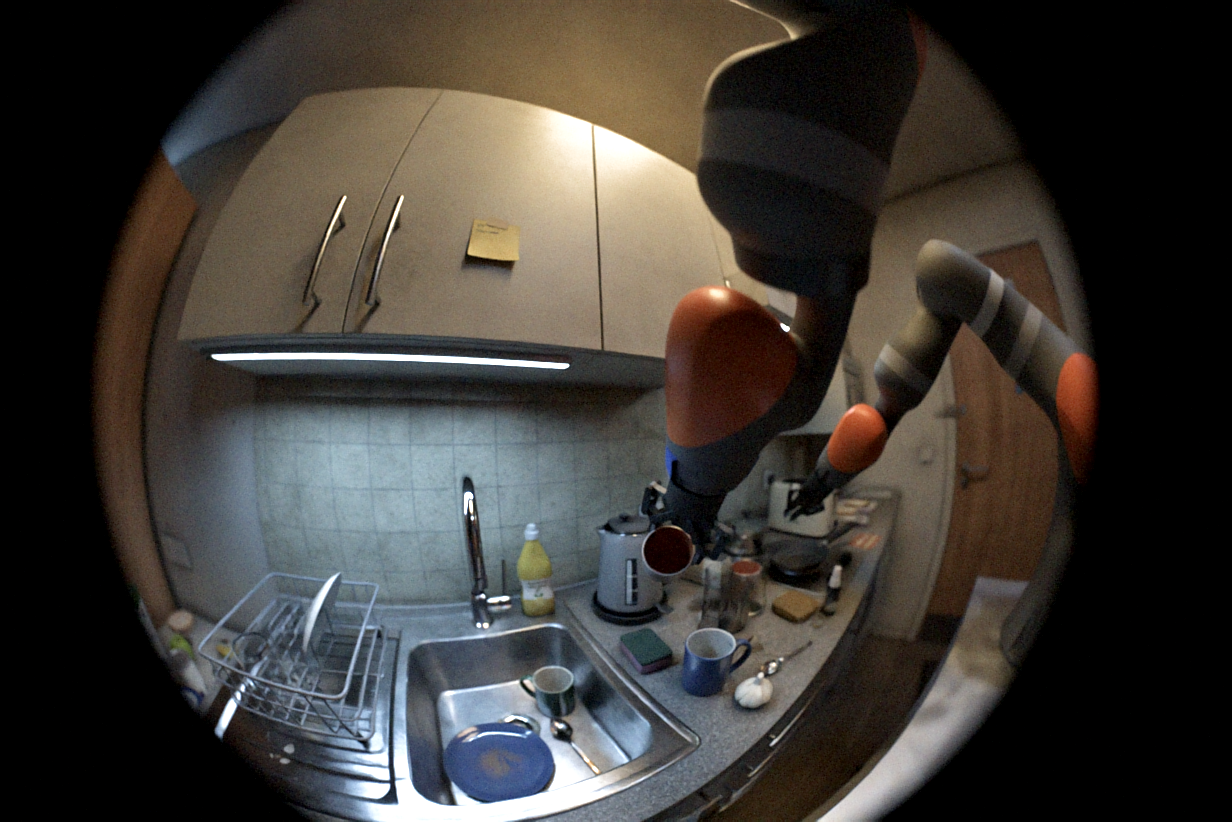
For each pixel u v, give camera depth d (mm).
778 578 567
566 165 455
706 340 197
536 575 541
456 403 607
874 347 1057
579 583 691
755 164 102
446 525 562
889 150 59
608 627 492
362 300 284
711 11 248
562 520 694
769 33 261
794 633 351
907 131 321
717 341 193
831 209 93
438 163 336
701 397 217
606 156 509
